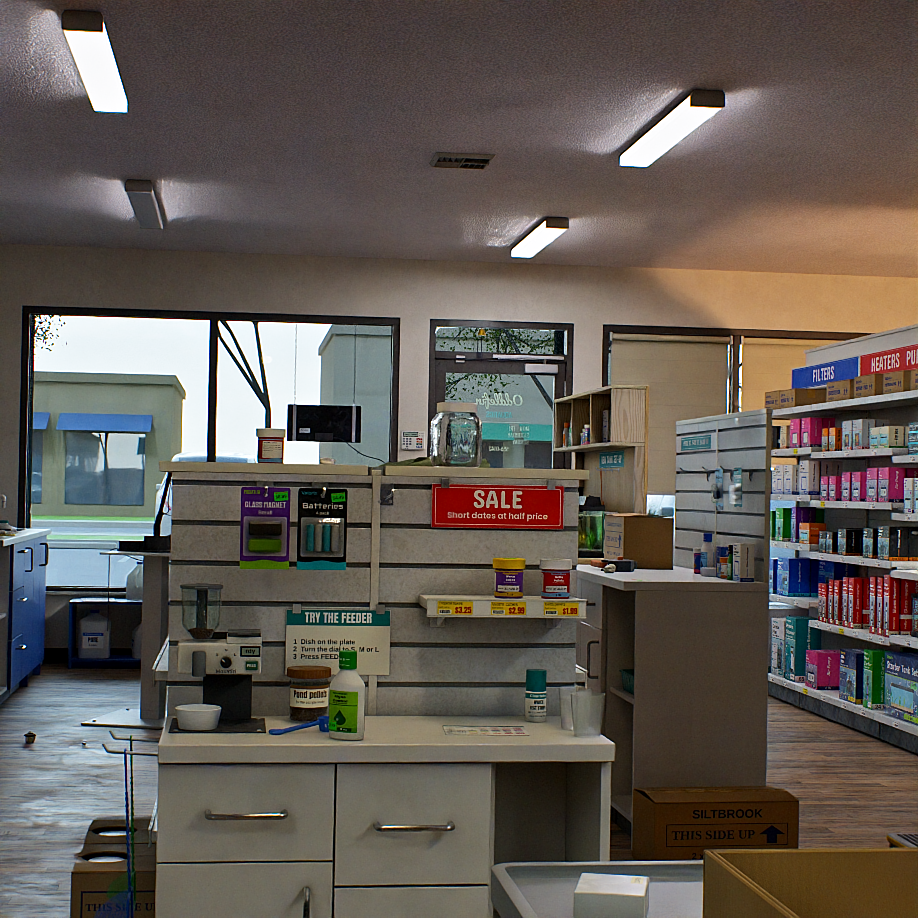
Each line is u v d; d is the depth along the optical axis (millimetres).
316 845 2773
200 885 2747
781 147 7278
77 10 5361
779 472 9746
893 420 8838
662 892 1622
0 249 10698
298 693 3001
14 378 10699
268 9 5315
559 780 3157
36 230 10106
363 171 8015
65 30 5371
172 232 10082
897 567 8011
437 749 2790
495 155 7571
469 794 2809
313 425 10973
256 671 2942
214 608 3090
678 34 5514
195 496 3088
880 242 9944
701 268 11246
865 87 6181
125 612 10773
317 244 10468
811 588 9565
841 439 8864
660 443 11304
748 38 5547
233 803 2756
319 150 7533
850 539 8660
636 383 11290
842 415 9590
